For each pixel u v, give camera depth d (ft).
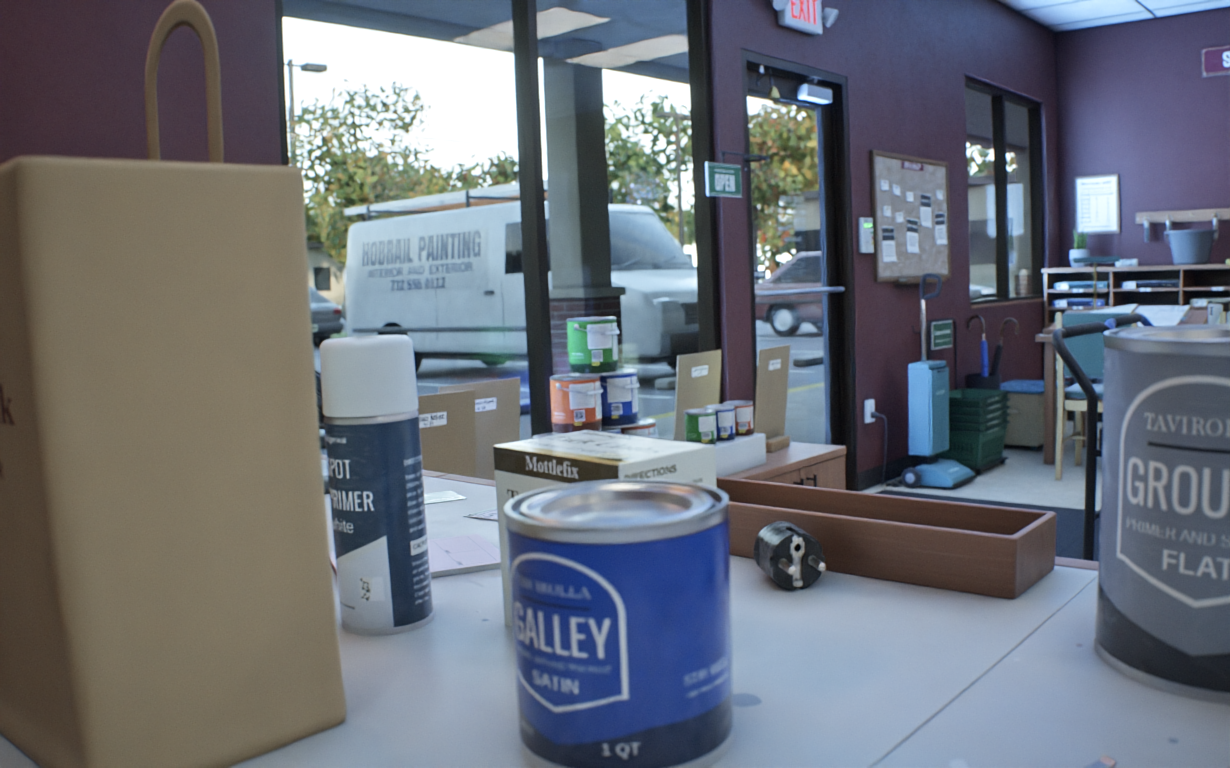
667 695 1.517
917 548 2.433
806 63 15.980
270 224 1.634
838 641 2.098
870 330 17.858
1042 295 24.920
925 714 1.712
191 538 1.546
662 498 1.745
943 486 17.515
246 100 8.970
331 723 1.752
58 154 7.745
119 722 1.453
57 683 1.476
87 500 1.412
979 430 18.450
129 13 8.098
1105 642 1.874
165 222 1.492
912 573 2.448
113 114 8.062
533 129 11.796
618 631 1.492
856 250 17.375
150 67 2.003
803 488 2.955
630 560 1.482
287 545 1.683
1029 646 1.991
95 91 7.934
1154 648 1.733
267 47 9.090
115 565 1.450
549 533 1.506
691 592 1.523
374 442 2.208
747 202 14.904
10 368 1.440
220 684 1.588
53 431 1.374
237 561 1.609
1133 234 24.278
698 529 1.526
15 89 7.458
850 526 2.551
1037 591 2.334
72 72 7.781
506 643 2.181
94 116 7.944
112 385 1.440
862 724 1.692
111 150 8.071
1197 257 22.279
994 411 18.825
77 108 7.834
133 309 1.460
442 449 9.327
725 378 14.721
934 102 19.575
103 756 1.434
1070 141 25.032
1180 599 1.683
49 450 1.376
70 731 1.469
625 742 1.512
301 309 1.683
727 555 1.608
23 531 1.484
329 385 2.217
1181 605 1.682
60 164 1.361
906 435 19.116
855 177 17.269
